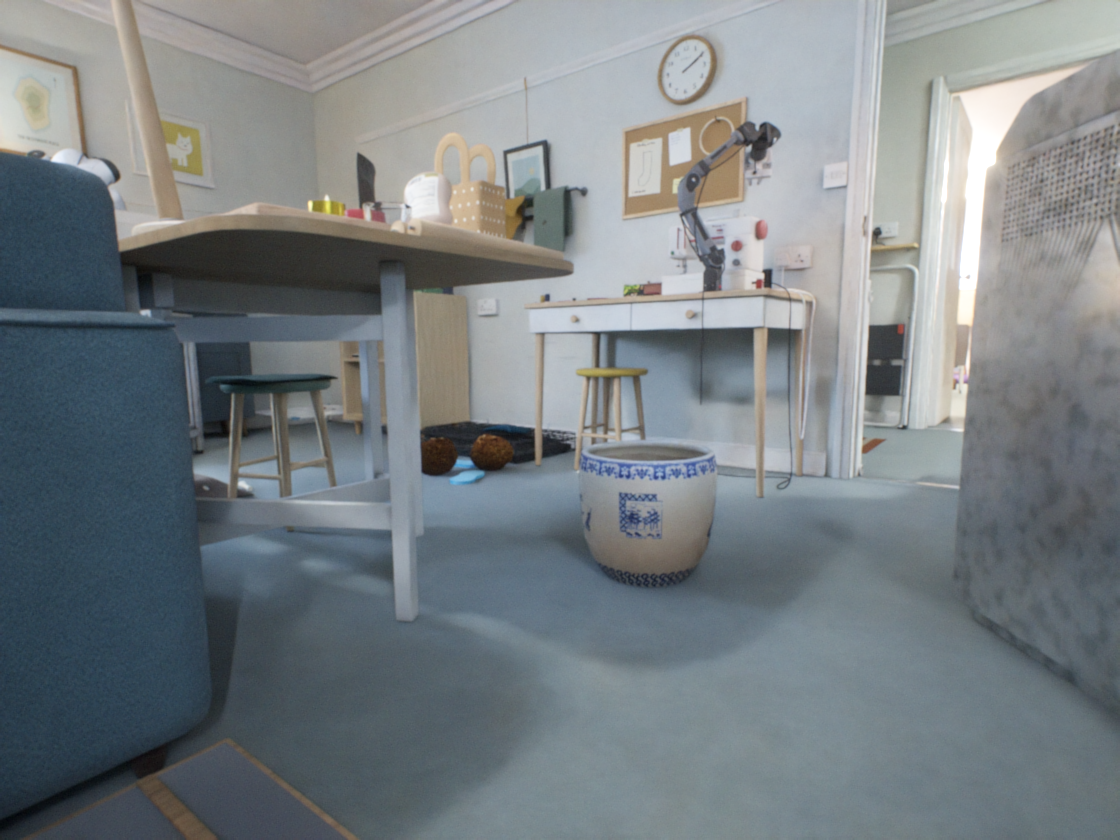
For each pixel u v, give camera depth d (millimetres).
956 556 1274
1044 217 1041
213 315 3706
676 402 3017
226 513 1324
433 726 930
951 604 1346
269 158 4306
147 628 764
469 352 3840
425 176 1263
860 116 2398
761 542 1767
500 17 3409
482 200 1475
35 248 789
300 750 881
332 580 1513
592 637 1204
